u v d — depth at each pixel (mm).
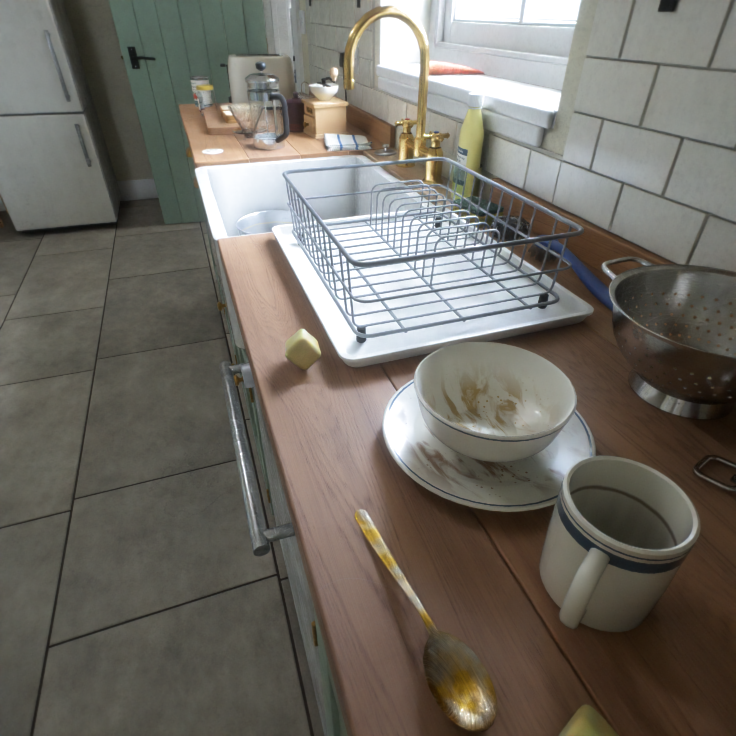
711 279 598
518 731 312
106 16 3421
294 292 787
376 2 1532
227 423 1889
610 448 509
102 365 2194
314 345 607
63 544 1471
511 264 808
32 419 1910
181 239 3380
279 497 950
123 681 1176
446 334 678
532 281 802
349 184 1582
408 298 762
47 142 3127
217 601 1327
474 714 315
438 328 691
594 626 358
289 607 1313
